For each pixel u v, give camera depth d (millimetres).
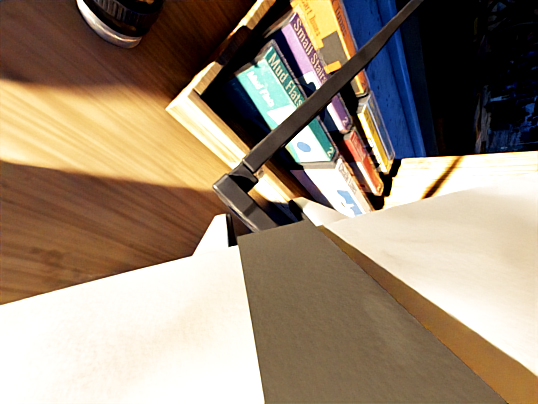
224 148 184
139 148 164
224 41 184
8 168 126
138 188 167
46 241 138
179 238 192
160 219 180
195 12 182
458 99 1535
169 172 180
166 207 182
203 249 61
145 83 163
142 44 159
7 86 123
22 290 134
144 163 168
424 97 1049
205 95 186
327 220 67
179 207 189
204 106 149
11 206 128
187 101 145
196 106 146
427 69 1026
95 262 154
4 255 128
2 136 124
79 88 140
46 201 136
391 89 788
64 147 138
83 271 151
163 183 178
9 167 126
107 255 158
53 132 135
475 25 1547
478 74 1553
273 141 69
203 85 147
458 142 1738
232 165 207
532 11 3009
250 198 63
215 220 82
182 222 192
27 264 134
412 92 850
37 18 128
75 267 148
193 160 193
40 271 138
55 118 135
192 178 194
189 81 179
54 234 140
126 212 163
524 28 3149
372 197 345
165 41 169
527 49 1450
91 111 145
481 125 2464
